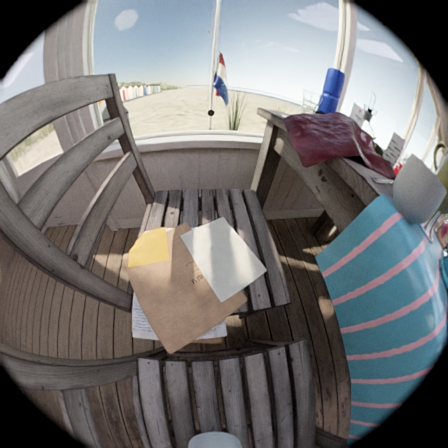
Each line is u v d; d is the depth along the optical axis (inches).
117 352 18.55
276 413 5.14
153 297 11.70
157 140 22.64
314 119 9.56
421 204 2.39
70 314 20.48
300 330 24.07
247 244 16.43
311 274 32.78
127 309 10.88
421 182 2.18
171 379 7.48
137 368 7.62
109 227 35.77
